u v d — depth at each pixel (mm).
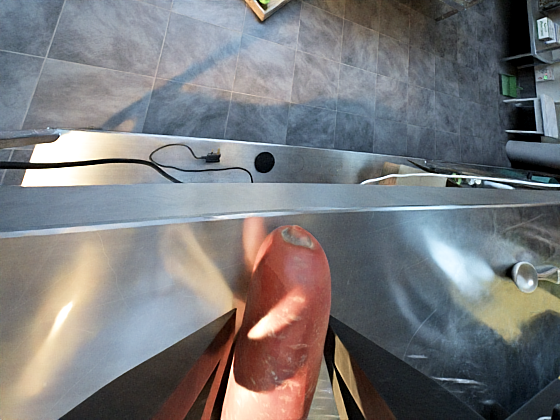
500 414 155
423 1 1535
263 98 935
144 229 84
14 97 623
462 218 171
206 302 91
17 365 68
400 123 1295
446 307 151
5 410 65
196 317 89
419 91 1407
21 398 67
